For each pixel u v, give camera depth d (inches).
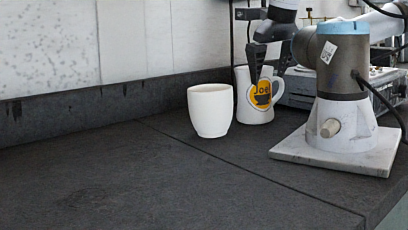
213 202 15.44
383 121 27.42
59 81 25.71
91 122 26.81
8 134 22.06
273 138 24.37
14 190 15.87
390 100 28.77
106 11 28.02
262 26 25.23
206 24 36.79
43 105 23.85
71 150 21.83
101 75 28.17
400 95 28.08
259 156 21.06
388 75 29.39
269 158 20.70
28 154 20.85
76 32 26.49
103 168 19.07
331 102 20.29
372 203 14.83
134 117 29.81
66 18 25.78
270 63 43.40
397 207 20.08
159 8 32.29
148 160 20.44
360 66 19.86
